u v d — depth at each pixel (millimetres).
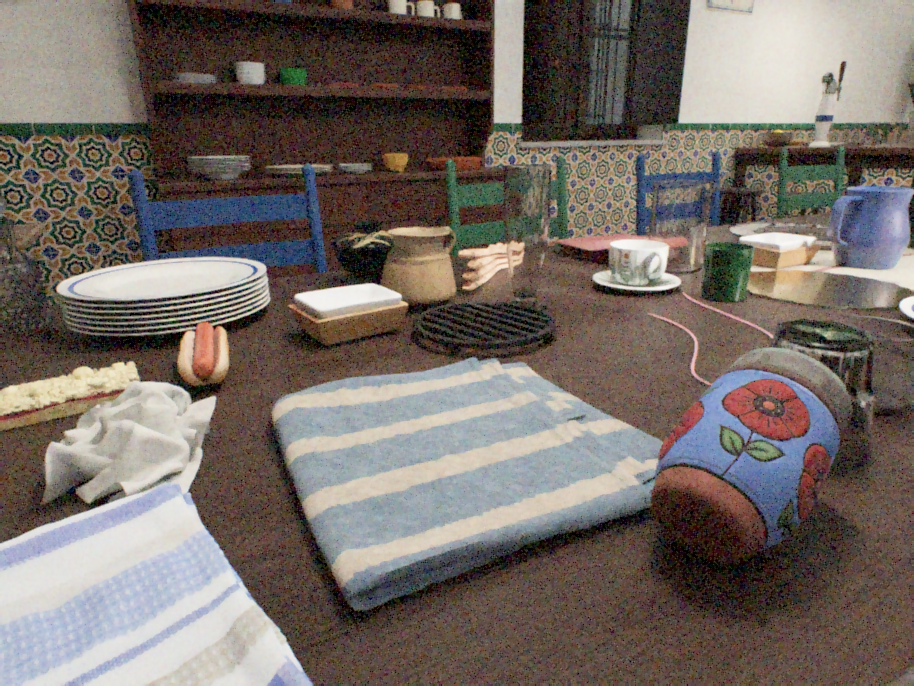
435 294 816
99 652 260
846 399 344
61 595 293
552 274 1045
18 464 443
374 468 395
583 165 3475
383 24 2523
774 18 3903
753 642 275
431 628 286
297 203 1345
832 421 329
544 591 309
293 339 719
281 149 2617
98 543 327
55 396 517
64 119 2243
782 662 264
